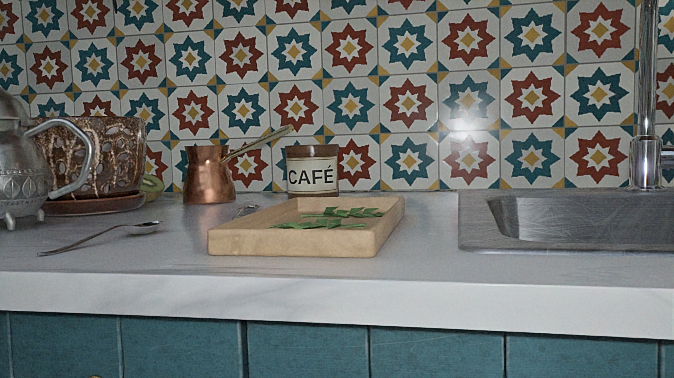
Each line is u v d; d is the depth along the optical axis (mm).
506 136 912
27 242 544
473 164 928
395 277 360
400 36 935
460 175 934
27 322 462
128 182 778
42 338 460
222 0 997
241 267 403
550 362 373
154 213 747
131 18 1039
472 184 931
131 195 780
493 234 494
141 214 741
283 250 434
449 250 441
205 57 1014
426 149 943
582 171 892
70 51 1073
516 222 810
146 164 1060
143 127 801
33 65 1094
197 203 844
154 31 1032
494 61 906
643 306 320
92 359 452
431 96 933
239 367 424
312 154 850
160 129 1047
